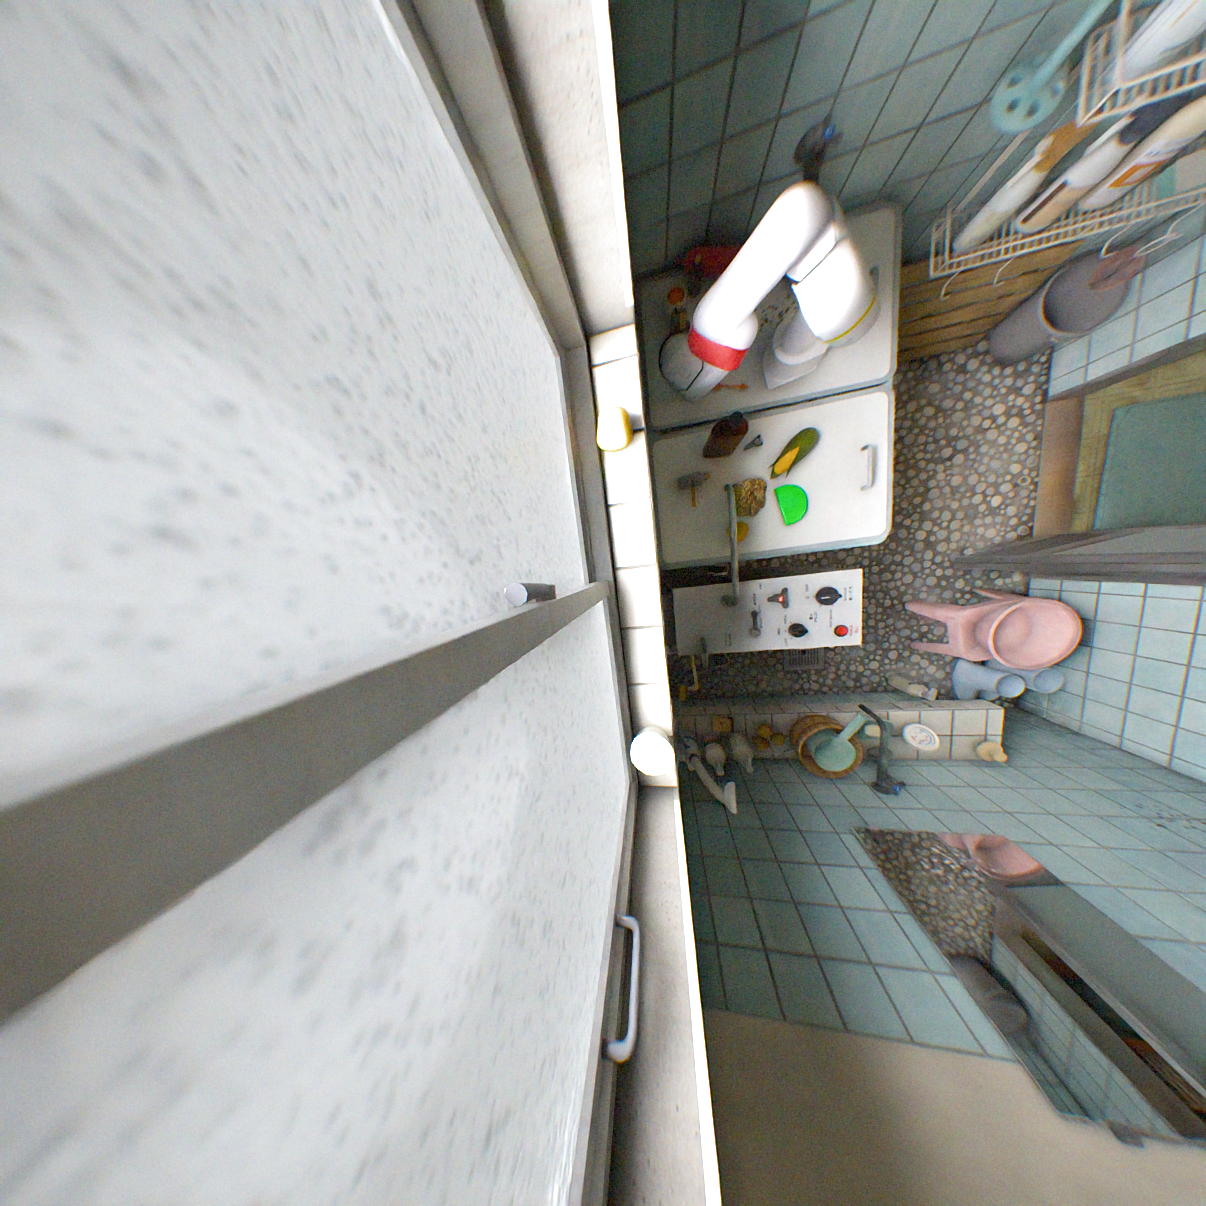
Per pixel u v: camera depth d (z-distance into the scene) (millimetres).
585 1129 203
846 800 1028
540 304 355
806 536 903
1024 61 537
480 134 222
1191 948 594
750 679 1629
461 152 212
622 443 441
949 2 478
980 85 574
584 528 476
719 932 714
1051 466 1233
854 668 1516
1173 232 892
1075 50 545
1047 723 1277
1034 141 670
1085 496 1232
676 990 296
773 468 877
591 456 470
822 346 755
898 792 1033
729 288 487
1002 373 1217
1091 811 885
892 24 492
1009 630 1155
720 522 942
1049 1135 434
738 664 1624
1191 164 685
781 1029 560
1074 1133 433
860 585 856
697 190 681
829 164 664
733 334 533
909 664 1468
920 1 473
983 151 677
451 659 113
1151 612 997
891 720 1160
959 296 1018
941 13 487
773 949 672
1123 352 1004
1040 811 904
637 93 530
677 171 643
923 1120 457
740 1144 457
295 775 63
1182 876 707
